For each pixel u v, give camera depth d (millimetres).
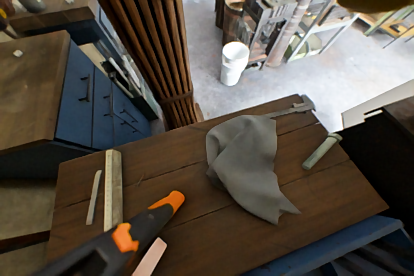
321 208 257
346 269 217
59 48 452
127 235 77
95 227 252
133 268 227
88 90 476
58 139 354
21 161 370
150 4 322
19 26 604
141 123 1034
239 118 342
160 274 223
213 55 1756
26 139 311
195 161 301
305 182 278
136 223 91
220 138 297
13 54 423
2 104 356
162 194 274
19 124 329
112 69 894
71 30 687
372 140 264
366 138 272
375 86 1481
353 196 265
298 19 1208
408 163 228
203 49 1812
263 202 237
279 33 1211
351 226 246
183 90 637
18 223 437
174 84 596
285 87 1503
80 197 275
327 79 1539
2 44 469
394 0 56
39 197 512
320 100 1418
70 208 267
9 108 350
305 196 267
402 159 233
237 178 255
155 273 223
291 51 1601
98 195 278
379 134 252
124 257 65
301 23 1349
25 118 336
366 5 63
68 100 418
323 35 1884
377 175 273
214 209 261
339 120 1313
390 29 1651
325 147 287
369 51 1724
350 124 1147
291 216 253
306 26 1316
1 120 335
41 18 603
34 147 331
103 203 269
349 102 1400
